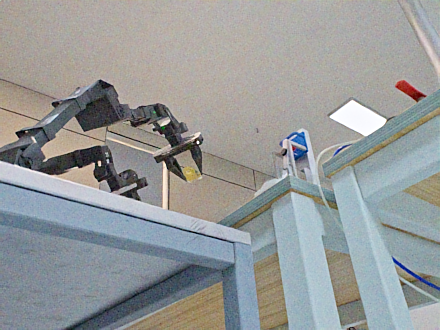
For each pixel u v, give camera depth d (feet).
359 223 1.804
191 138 3.713
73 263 1.501
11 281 1.614
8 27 9.168
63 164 3.260
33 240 1.309
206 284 1.561
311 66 10.844
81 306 1.982
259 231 2.136
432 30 7.120
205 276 1.509
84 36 9.519
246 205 2.226
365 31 9.994
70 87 10.849
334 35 10.028
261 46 10.151
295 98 11.863
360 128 13.137
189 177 3.784
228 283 1.389
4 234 1.257
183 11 9.149
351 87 11.643
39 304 1.903
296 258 1.831
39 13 8.928
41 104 10.775
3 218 0.997
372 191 1.820
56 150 10.374
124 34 9.553
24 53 9.804
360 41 10.247
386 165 1.799
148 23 9.347
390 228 2.460
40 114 10.606
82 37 9.539
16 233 1.257
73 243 1.351
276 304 3.837
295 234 1.879
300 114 12.493
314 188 2.090
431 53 6.920
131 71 10.532
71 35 9.470
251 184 14.452
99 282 1.702
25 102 10.510
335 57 10.637
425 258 2.544
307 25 9.717
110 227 1.141
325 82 11.394
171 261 1.557
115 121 2.654
